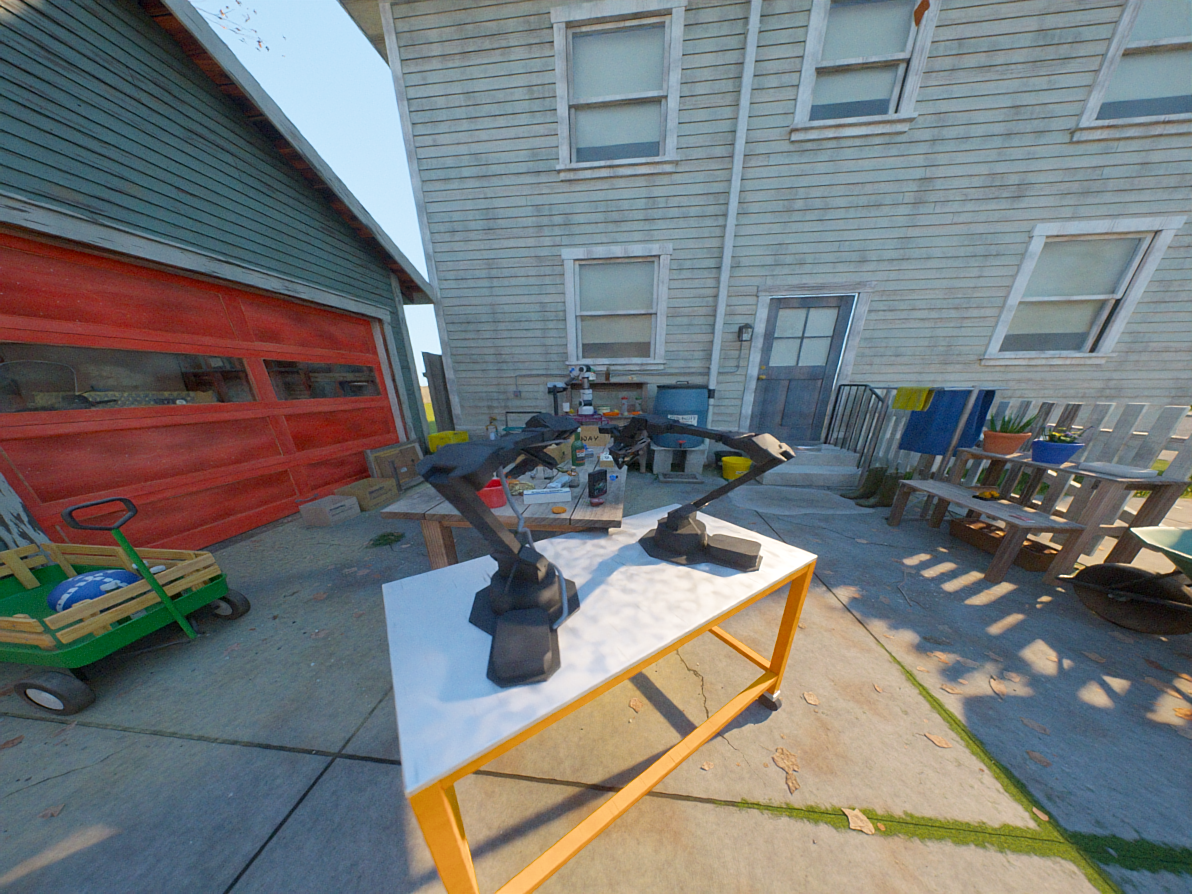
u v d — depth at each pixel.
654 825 0.772
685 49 2.873
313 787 0.851
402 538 2.234
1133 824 0.767
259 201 2.256
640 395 4.023
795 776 0.866
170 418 1.941
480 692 0.472
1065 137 2.827
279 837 0.757
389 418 3.671
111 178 1.627
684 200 3.268
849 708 1.045
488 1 2.892
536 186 3.356
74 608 0.984
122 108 1.656
